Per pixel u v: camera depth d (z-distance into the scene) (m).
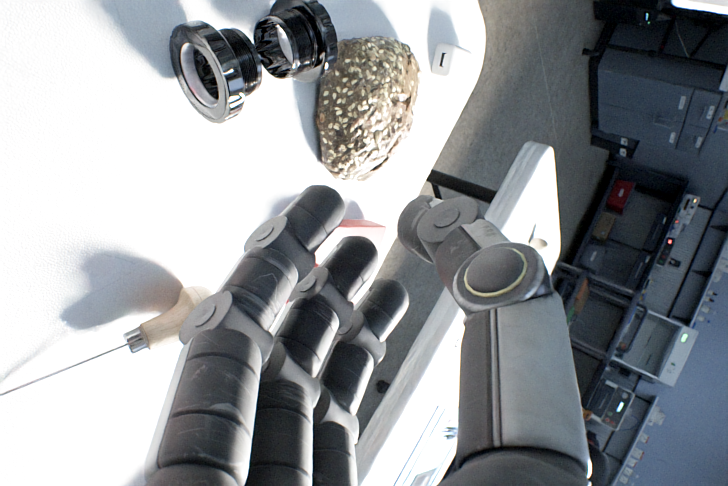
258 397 0.150
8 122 0.178
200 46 0.197
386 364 2.185
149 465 0.106
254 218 0.310
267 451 0.132
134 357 0.274
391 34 0.349
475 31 0.448
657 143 3.363
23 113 0.181
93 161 0.212
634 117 3.212
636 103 3.047
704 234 4.884
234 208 0.293
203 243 0.284
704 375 4.542
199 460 0.104
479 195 0.952
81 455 0.267
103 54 0.197
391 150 0.342
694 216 4.997
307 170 0.334
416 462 0.908
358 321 0.204
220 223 0.289
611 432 4.776
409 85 0.334
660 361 4.607
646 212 5.252
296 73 0.244
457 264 0.149
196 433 0.108
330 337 0.181
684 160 4.336
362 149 0.321
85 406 0.258
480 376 0.109
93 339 0.247
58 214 0.208
